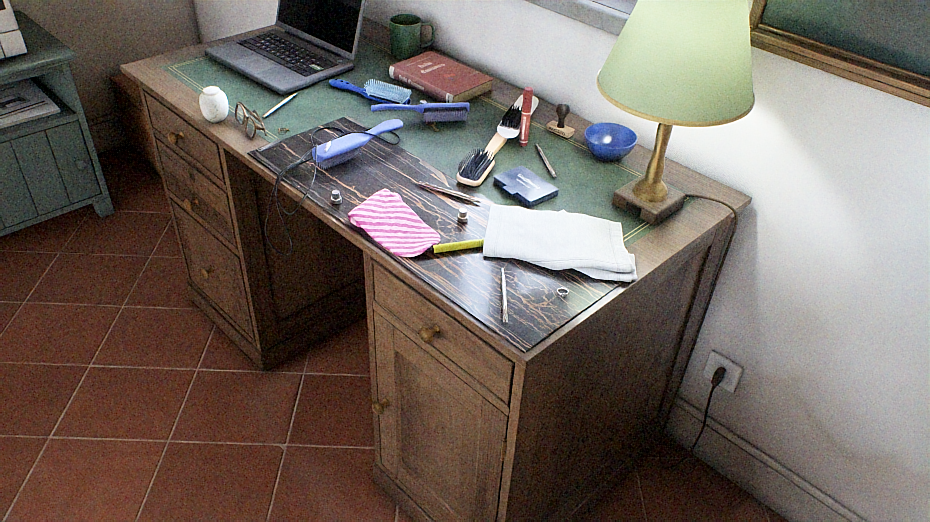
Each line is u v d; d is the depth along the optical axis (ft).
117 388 6.680
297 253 6.531
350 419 6.522
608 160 5.151
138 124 9.178
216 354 7.054
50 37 7.767
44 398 6.551
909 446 4.923
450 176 4.951
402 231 4.392
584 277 4.172
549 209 4.700
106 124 9.639
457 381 4.404
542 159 5.151
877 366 4.845
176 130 5.968
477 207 4.666
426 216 4.565
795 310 5.113
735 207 4.815
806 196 4.704
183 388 6.711
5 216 7.862
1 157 7.554
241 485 5.954
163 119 6.074
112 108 9.642
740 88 3.962
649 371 5.424
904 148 4.162
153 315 7.431
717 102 3.911
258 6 8.567
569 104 5.800
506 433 4.264
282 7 6.533
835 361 5.055
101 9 8.970
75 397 6.580
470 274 4.148
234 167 5.599
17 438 6.212
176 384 6.745
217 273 6.727
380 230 4.383
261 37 6.456
